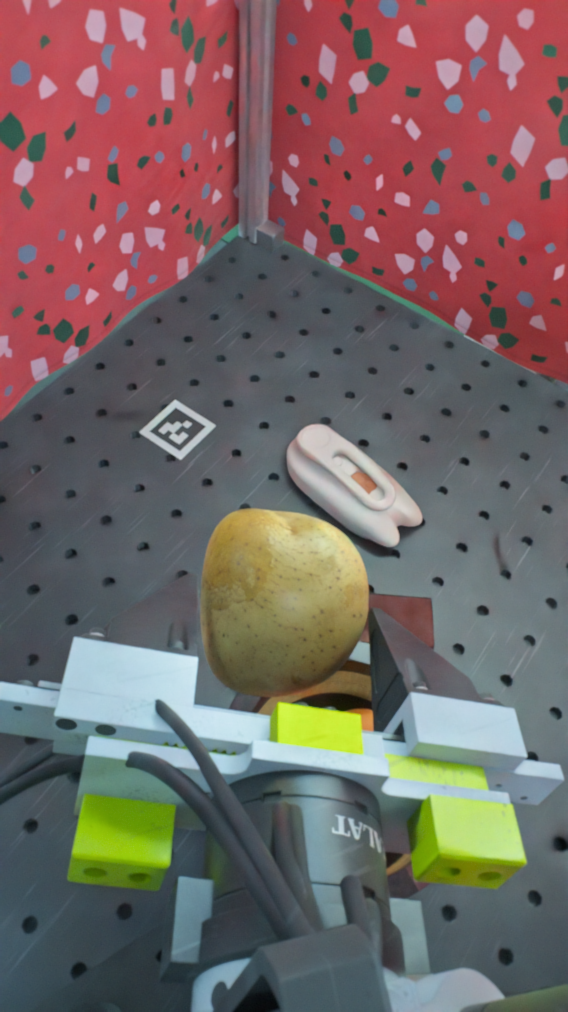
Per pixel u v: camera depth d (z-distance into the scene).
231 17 0.808
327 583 0.301
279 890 0.136
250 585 0.302
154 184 0.836
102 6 0.654
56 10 0.618
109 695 0.231
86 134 0.721
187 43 0.764
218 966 0.189
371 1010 0.112
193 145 0.860
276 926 0.130
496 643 0.718
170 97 0.779
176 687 0.241
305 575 0.301
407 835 0.253
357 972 0.115
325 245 0.996
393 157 0.845
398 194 0.876
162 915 0.574
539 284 0.832
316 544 0.308
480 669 0.702
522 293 0.855
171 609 0.281
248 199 0.984
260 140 0.903
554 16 0.643
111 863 0.220
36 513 0.768
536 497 0.817
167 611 0.279
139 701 0.233
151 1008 0.531
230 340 0.922
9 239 0.713
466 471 0.831
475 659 0.708
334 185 0.917
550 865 0.610
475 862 0.222
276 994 0.112
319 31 0.787
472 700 0.276
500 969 0.566
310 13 0.779
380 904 0.206
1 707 0.235
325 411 0.867
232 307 0.955
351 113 0.833
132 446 0.823
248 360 0.905
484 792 0.245
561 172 0.732
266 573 0.301
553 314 0.850
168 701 0.237
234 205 1.017
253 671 0.307
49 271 0.775
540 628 0.729
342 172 0.897
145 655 0.247
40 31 0.613
